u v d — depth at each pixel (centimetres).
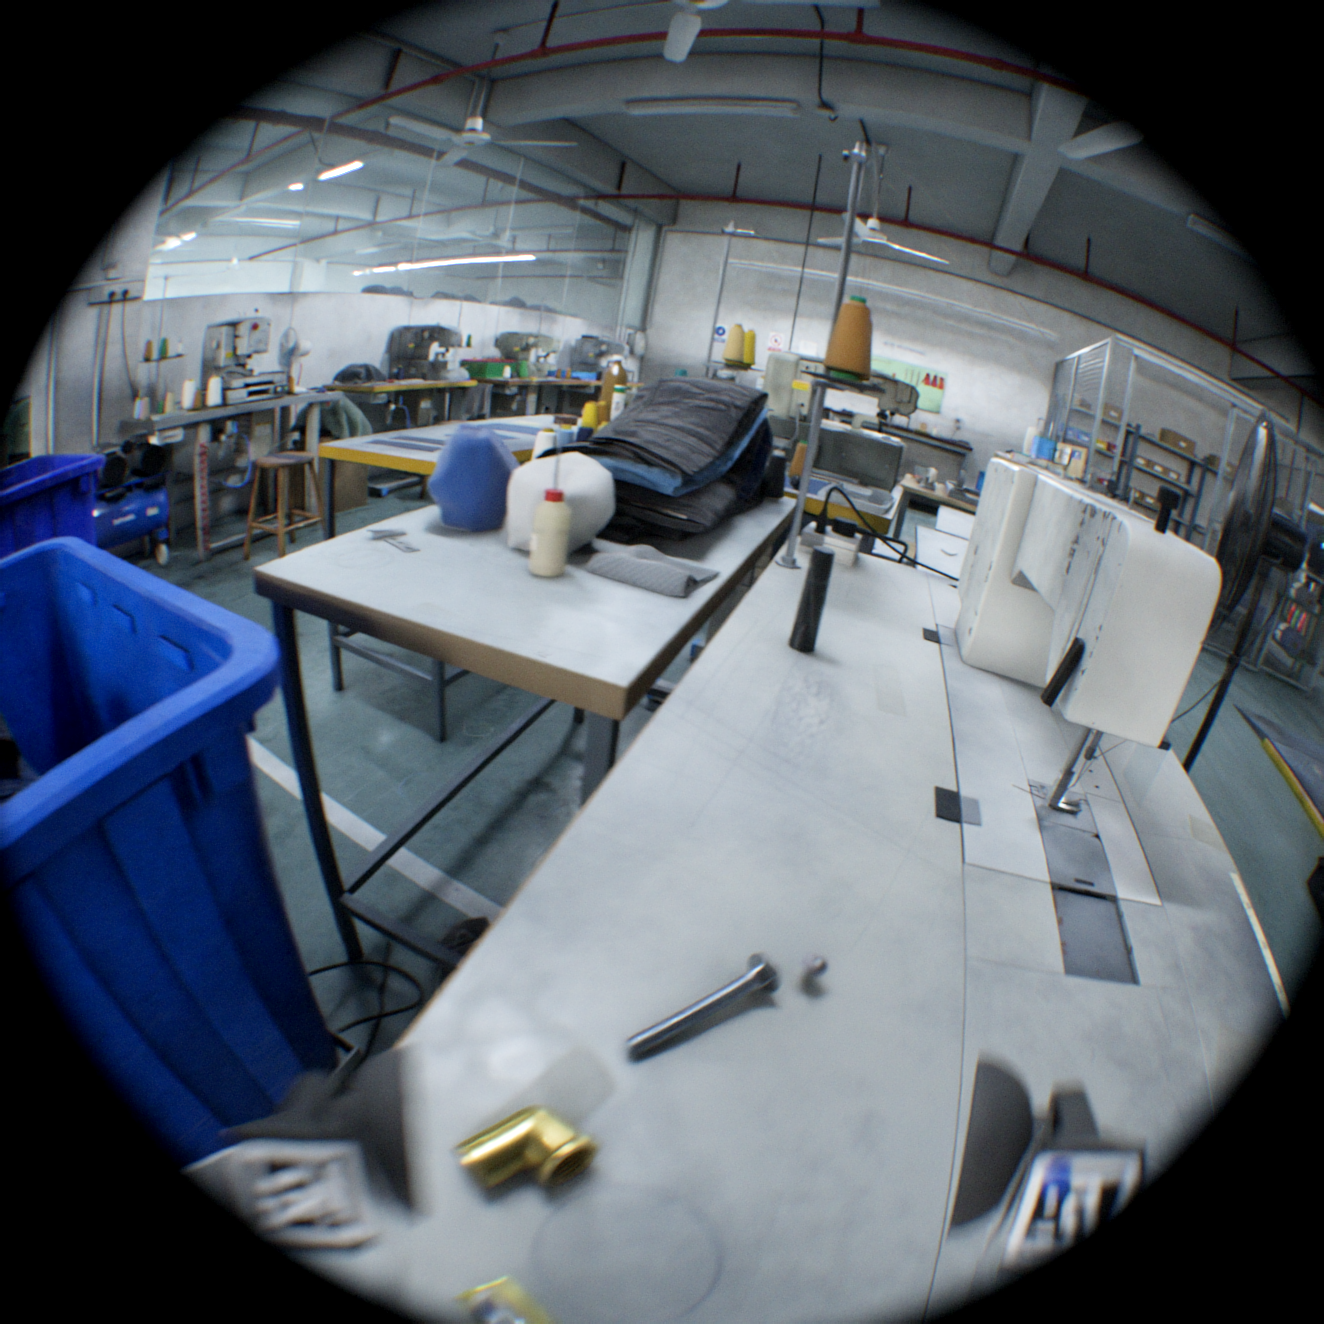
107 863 30.0
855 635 70.4
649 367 779.2
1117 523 35.3
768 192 606.4
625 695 54.6
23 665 55.4
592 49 277.3
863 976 28.7
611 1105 21.0
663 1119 20.7
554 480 72.2
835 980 28.4
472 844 134.7
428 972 101.5
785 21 214.5
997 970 29.1
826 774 45.1
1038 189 296.2
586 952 28.3
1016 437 638.3
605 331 674.1
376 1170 7.2
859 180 65.2
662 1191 17.5
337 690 178.1
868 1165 18.8
